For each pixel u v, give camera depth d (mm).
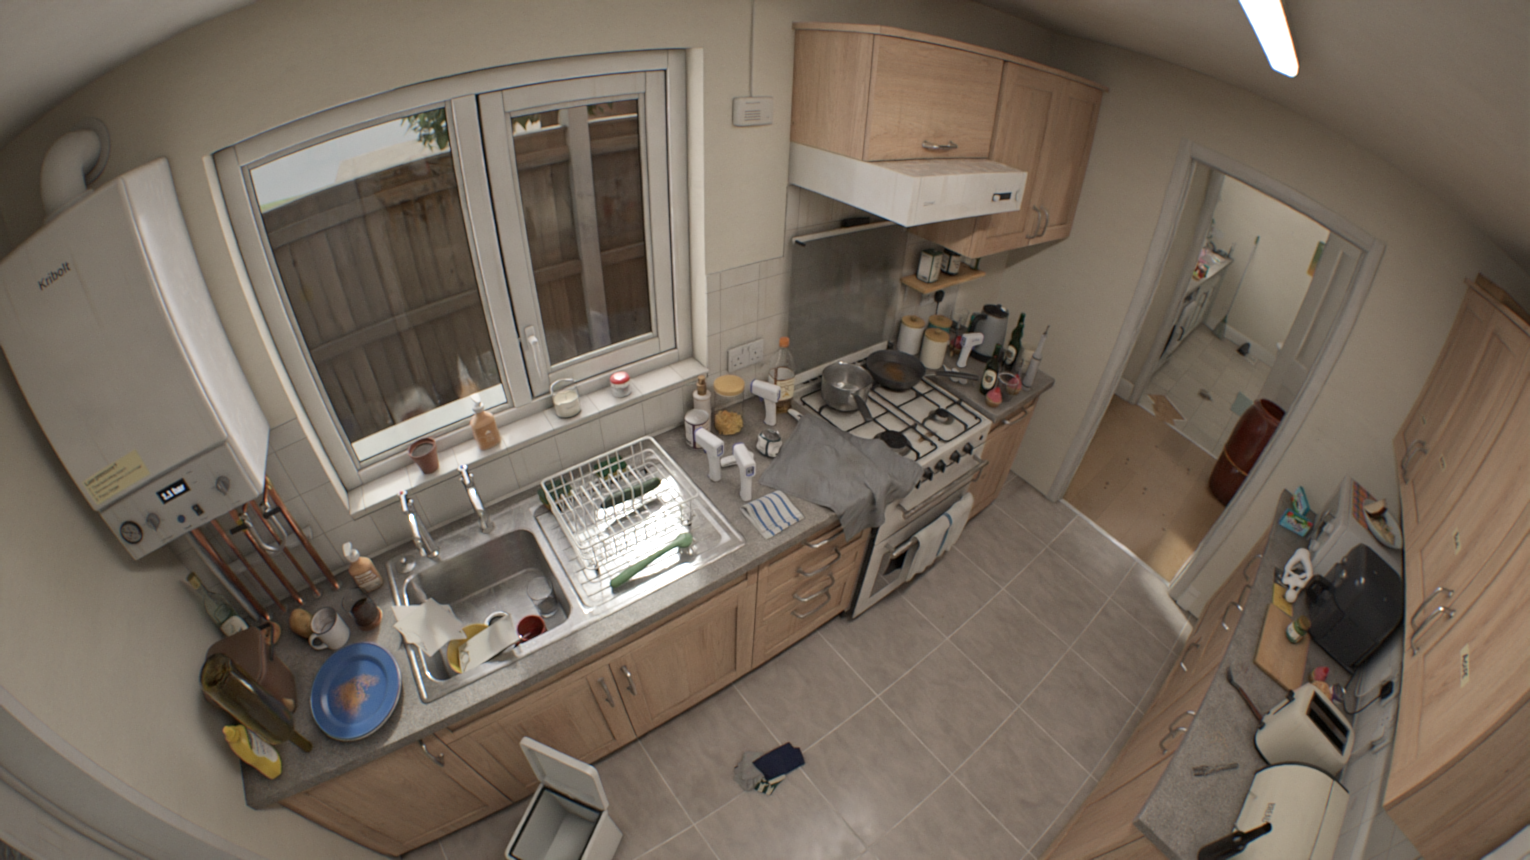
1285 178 1286
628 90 1236
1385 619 894
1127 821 1047
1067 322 2462
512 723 1319
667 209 1520
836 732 1980
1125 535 2726
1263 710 1025
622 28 1043
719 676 1910
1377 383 1209
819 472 1727
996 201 1463
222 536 1015
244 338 908
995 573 2554
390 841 1295
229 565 1099
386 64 801
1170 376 4116
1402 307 1020
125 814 433
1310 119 1076
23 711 265
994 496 2686
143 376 594
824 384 1961
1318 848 574
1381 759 658
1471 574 418
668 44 1129
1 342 325
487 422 1459
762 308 1825
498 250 1285
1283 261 3996
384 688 1101
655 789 1796
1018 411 2249
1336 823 597
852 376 2060
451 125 1038
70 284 416
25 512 408
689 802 1765
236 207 805
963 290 2521
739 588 1603
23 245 306
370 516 1353
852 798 1780
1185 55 1162
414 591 1388
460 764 1285
